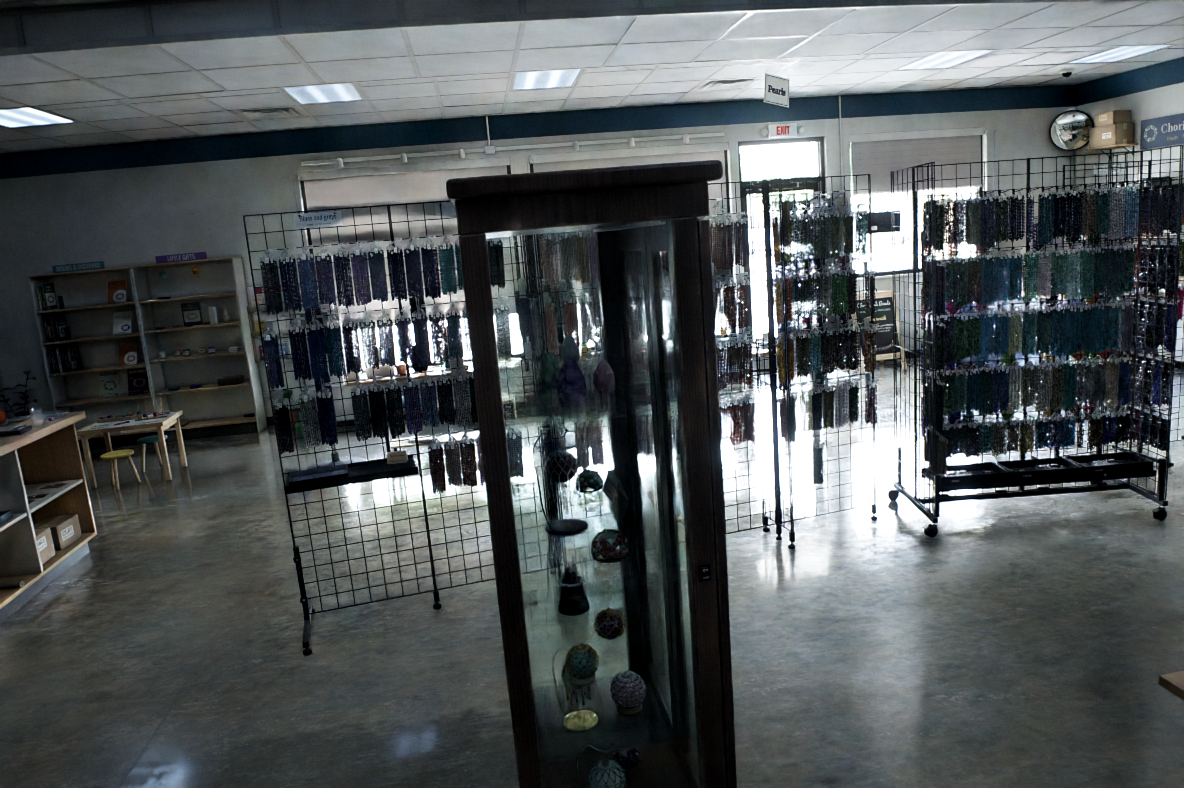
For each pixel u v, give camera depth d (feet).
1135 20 16.737
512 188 3.790
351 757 9.122
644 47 16.341
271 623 12.733
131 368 27.443
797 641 10.900
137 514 19.124
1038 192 30.865
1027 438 14.557
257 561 15.472
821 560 13.444
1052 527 13.930
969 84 28.696
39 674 11.555
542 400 12.378
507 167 28.270
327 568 14.855
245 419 27.438
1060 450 18.216
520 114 27.782
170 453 25.378
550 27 14.221
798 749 8.634
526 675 4.294
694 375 4.131
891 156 29.980
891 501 15.923
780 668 10.269
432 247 11.839
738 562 13.655
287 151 26.963
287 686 10.780
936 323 13.597
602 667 10.663
